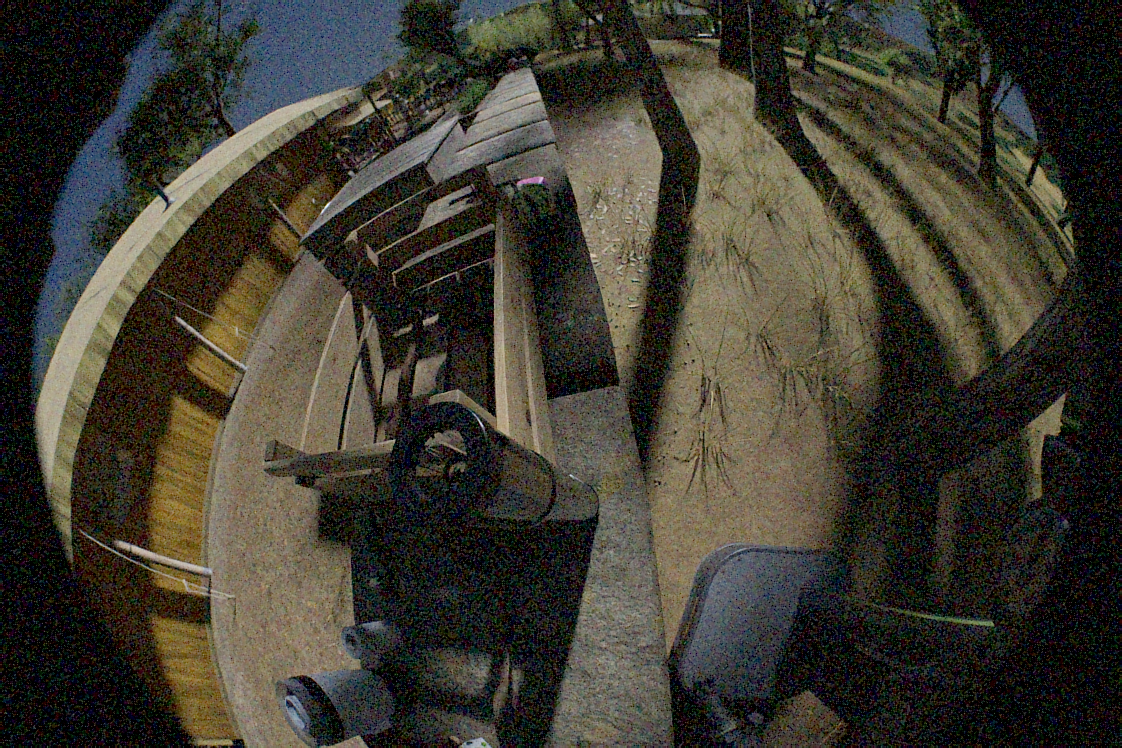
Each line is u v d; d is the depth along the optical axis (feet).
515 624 0.815
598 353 1.284
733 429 2.935
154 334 3.848
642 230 5.075
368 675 0.588
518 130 3.340
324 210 3.968
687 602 2.102
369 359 1.437
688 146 5.664
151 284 3.534
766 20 3.582
